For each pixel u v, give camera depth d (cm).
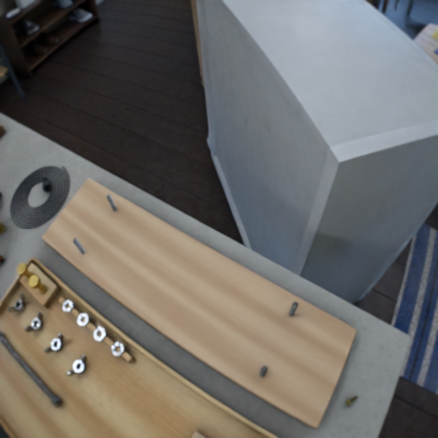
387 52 50.2
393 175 44.7
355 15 57.7
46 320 30.1
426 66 48.2
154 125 154.9
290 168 59.1
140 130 154.0
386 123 40.8
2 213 38.0
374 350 26.9
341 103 43.0
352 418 24.2
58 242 33.4
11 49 180.3
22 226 36.7
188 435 24.5
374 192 46.8
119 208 35.0
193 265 31.1
